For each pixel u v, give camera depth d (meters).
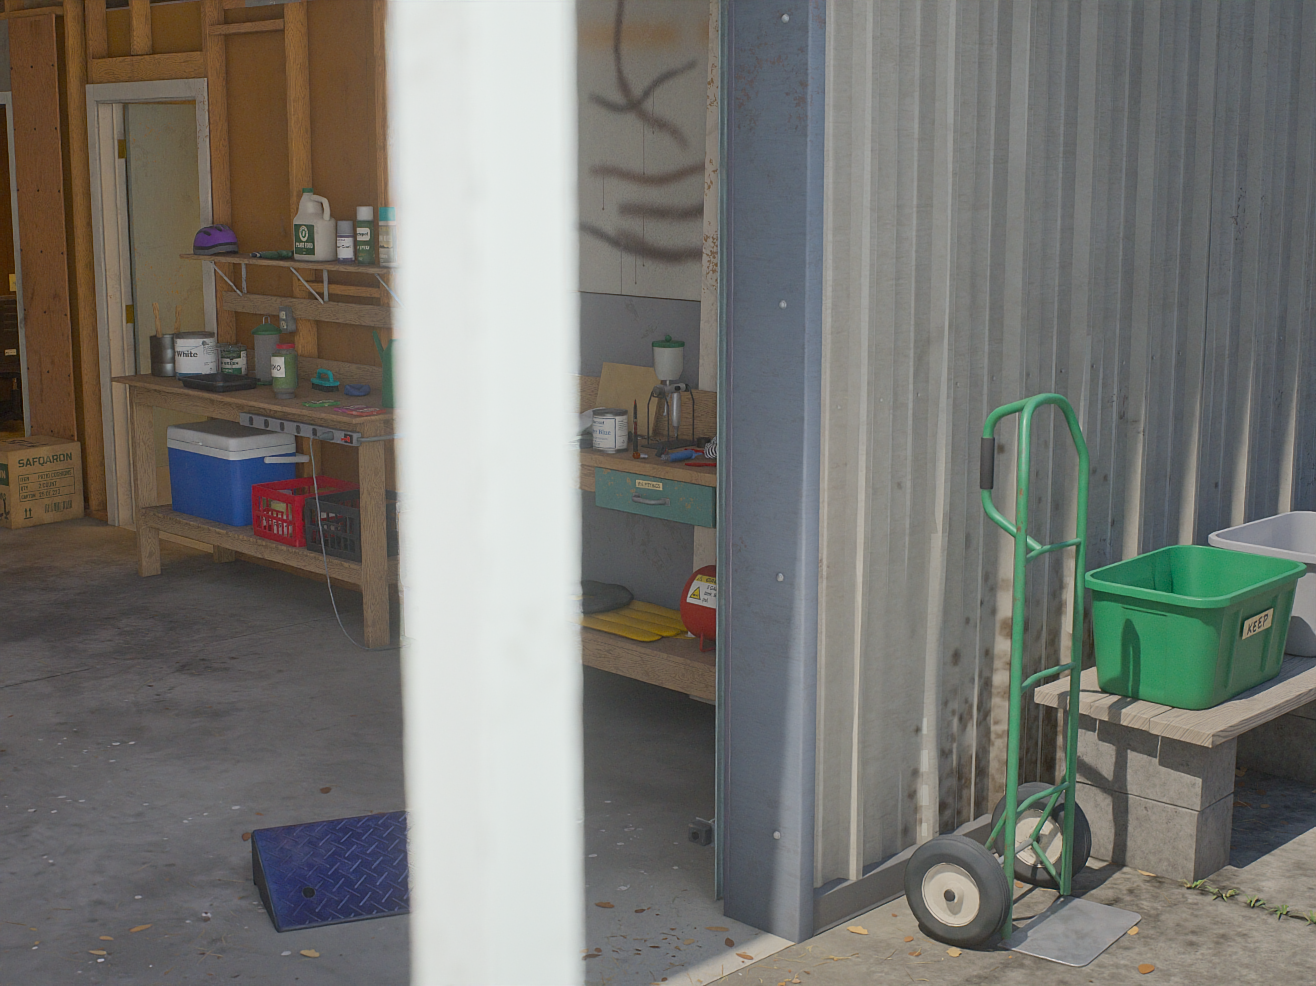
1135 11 4.887
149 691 6.308
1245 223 5.447
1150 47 4.933
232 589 7.751
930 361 4.438
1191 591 5.142
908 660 4.536
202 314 9.163
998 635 4.784
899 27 4.194
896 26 4.184
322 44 7.526
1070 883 4.539
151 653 6.779
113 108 8.708
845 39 4.074
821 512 4.223
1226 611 4.596
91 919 4.445
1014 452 4.695
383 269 6.916
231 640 6.957
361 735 5.843
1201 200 5.221
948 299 4.408
